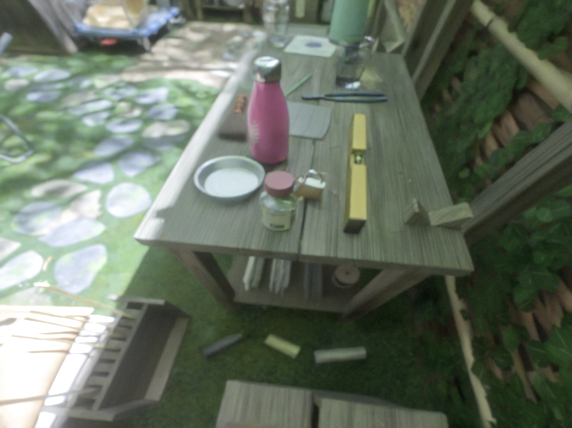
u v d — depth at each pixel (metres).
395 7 1.430
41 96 1.988
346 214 0.410
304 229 0.414
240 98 0.618
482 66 0.789
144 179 1.466
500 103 0.699
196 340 0.959
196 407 0.827
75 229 1.247
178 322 0.970
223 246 0.392
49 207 1.326
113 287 1.075
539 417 0.480
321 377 0.896
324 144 0.549
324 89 0.699
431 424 0.503
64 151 1.600
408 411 0.514
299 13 2.987
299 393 0.697
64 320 0.675
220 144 0.541
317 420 0.822
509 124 0.681
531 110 0.615
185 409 0.828
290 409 0.676
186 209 0.433
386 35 1.621
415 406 0.851
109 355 0.689
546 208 0.518
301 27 2.984
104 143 1.656
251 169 0.486
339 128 0.587
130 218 1.296
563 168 0.332
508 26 0.710
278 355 0.932
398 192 0.468
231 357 0.917
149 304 0.777
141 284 1.086
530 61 0.605
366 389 0.872
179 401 0.837
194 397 0.848
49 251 1.172
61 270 1.115
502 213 0.429
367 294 0.664
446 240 0.407
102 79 2.182
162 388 0.844
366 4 0.634
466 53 0.898
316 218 0.427
